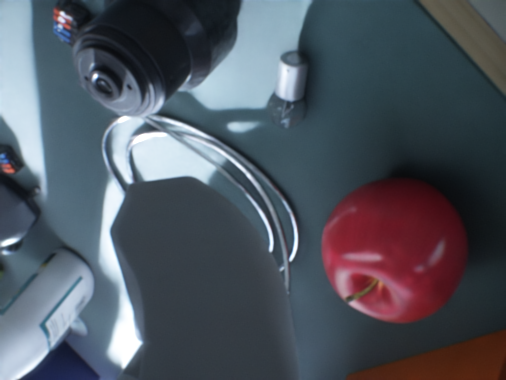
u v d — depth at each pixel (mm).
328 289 495
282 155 413
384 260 321
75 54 304
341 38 326
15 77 509
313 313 531
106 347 876
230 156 422
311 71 352
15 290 908
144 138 477
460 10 308
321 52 339
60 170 580
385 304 345
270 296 79
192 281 84
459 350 450
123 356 866
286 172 422
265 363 69
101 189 566
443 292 328
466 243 340
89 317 823
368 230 326
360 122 360
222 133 427
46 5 426
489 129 319
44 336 660
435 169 356
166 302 81
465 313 431
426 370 468
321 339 556
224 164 450
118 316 766
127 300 716
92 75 296
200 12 301
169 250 93
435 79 315
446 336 460
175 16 298
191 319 77
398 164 367
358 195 344
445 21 298
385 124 351
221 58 327
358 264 331
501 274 387
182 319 77
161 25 294
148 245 96
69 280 676
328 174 403
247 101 394
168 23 296
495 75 305
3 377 637
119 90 295
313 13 324
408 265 318
